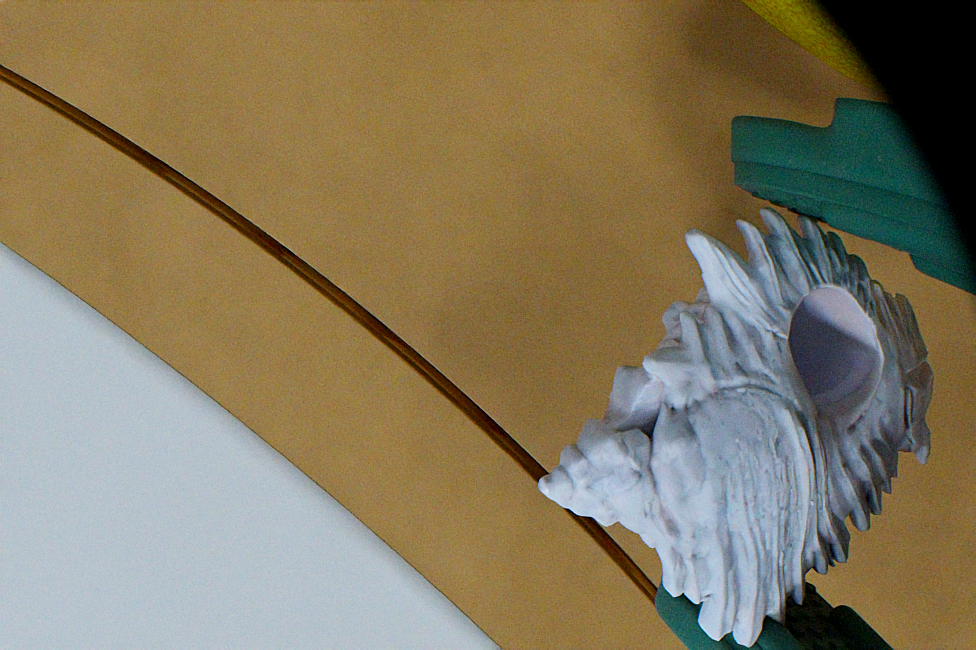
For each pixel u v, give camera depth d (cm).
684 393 7.8
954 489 12.8
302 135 18.2
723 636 9.1
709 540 8.1
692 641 9.8
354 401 21.9
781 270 7.4
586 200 15.6
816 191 6.0
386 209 18.3
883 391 7.3
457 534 22.6
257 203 19.9
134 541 28.7
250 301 21.7
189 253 21.7
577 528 20.5
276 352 22.2
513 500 21.1
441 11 14.5
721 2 10.5
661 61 12.4
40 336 25.6
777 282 7.3
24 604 33.3
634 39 12.5
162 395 24.8
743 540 7.9
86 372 25.6
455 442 21.1
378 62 16.1
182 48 18.0
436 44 15.1
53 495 29.2
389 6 15.0
